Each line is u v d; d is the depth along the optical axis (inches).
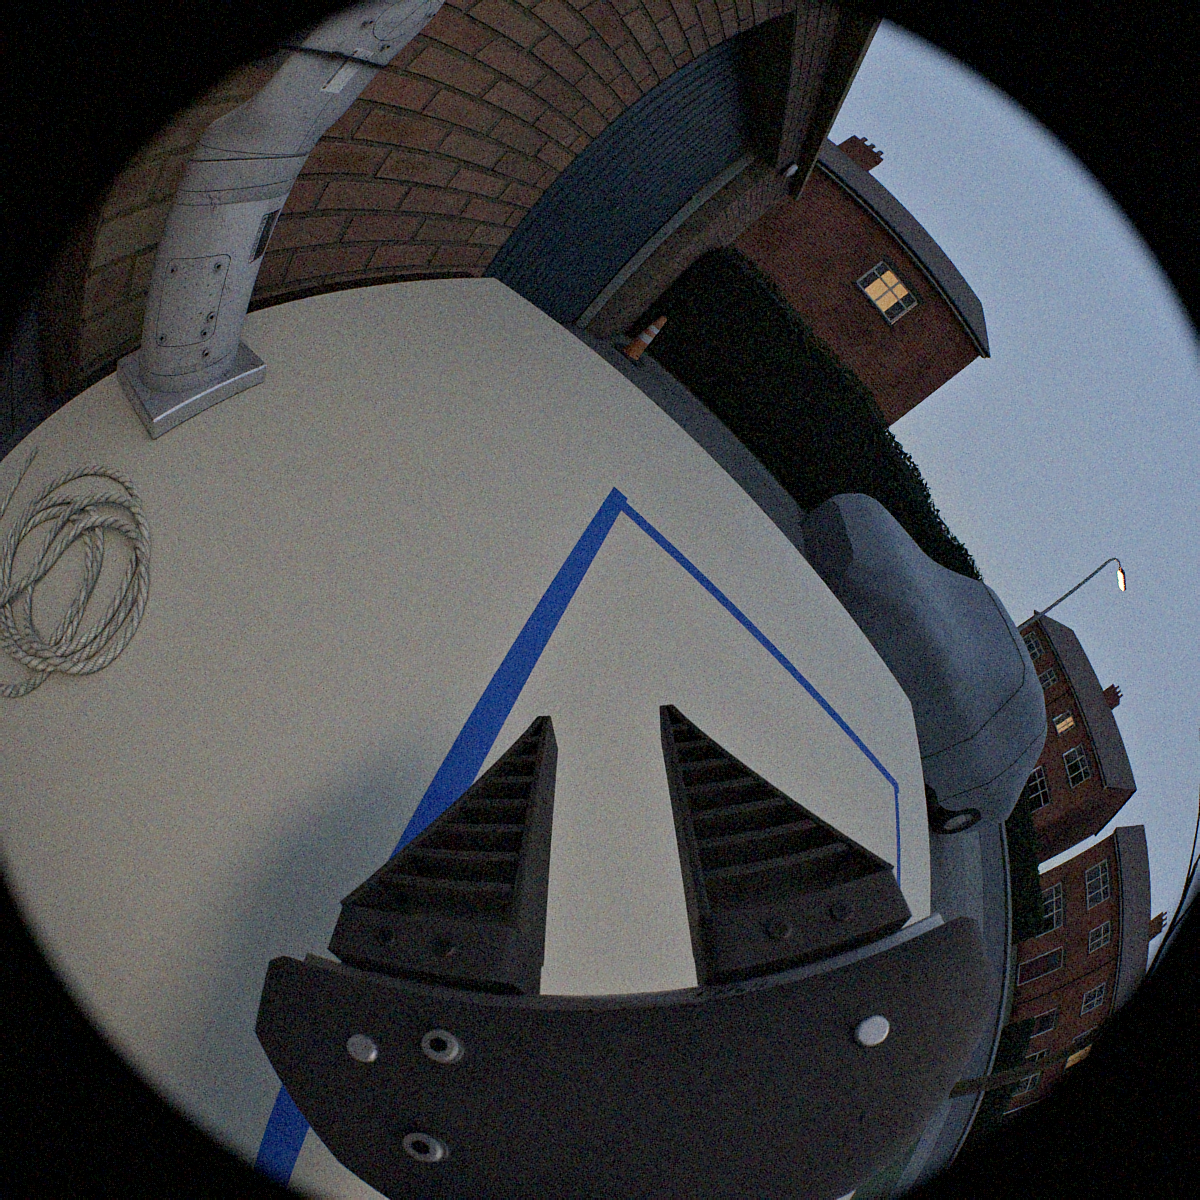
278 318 10.81
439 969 2.21
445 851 3.30
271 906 4.85
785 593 25.11
